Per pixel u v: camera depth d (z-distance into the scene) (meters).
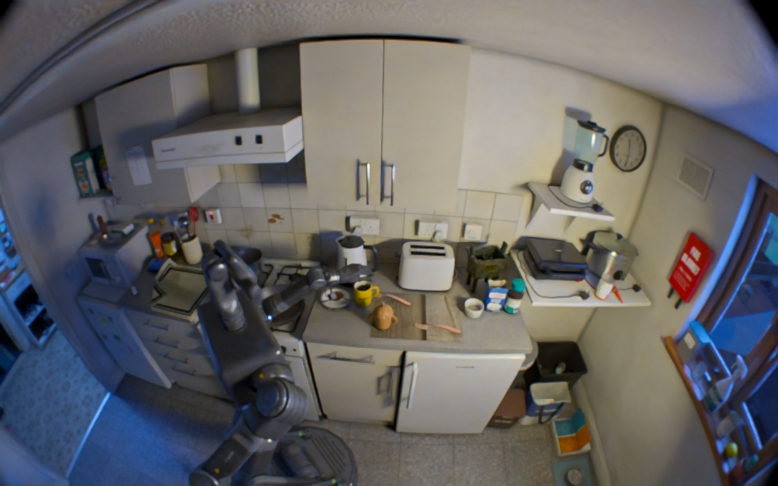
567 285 1.396
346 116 1.074
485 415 1.587
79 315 1.485
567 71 1.107
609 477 1.228
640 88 0.930
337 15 0.538
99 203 1.663
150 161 1.206
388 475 1.550
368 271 1.304
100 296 1.481
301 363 1.408
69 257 1.401
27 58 0.140
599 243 1.393
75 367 1.817
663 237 1.200
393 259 1.765
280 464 1.361
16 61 0.121
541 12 0.334
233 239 1.782
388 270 1.705
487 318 1.404
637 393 1.244
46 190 1.137
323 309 1.445
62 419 1.357
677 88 0.509
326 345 1.358
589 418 1.649
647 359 1.228
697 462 0.624
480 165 1.427
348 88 1.014
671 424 0.900
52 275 1.242
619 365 1.478
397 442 1.738
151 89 1.007
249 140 0.962
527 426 1.772
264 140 0.960
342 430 1.801
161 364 1.717
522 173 1.422
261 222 1.700
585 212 1.178
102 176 1.474
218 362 0.638
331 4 0.426
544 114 1.244
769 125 0.218
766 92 0.121
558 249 1.448
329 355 1.398
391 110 1.050
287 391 0.618
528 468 1.514
